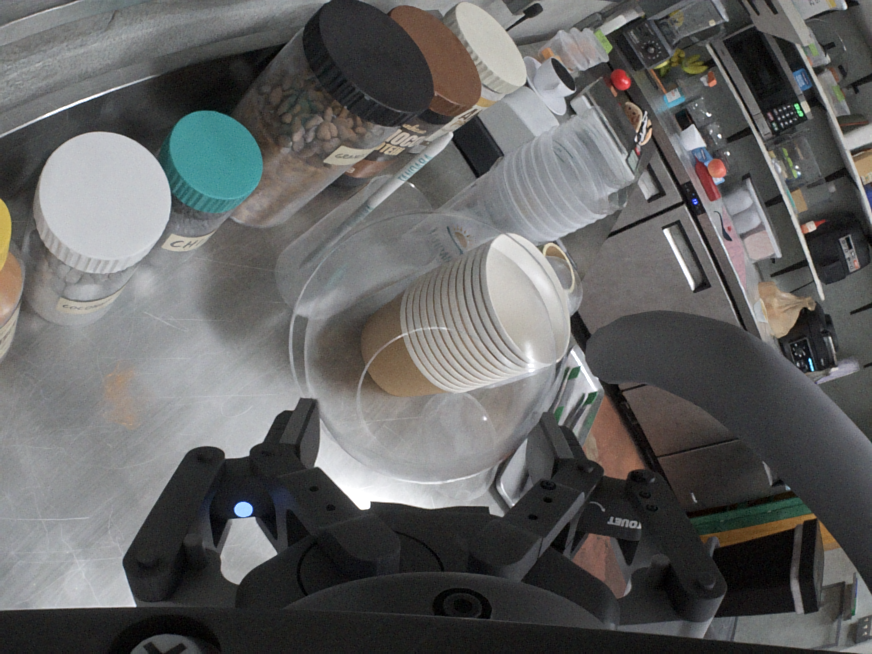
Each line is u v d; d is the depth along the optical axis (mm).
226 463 157
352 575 108
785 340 2532
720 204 2375
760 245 2464
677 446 2721
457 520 134
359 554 107
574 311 2693
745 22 2184
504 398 681
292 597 103
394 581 78
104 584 312
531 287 520
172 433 388
